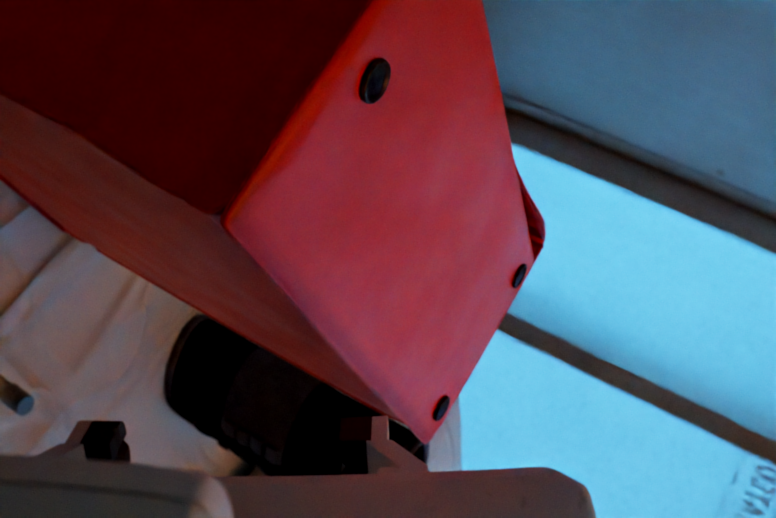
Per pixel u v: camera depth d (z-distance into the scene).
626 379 1.522
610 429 1.476
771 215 1.672
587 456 1.454
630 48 1.578
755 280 1.610
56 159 0.286
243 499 0.220
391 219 0.278
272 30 0.224
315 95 0.215
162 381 0.674
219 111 0.217
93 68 0.233
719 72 1.497
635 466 1.434
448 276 0.343
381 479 0.228
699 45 1.479
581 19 1.594
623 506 1.397
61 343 0.556
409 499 0.218
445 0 0.249
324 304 0.262
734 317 1.571
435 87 0.266
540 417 1.503
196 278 0.355
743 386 1.492
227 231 0.208
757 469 1.403
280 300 0.286
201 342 0.662
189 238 0.275
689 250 1.663
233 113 0.216
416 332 0.338
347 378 0.379
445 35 0.258
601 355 1.557
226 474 0.826
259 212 0.212
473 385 1.550
